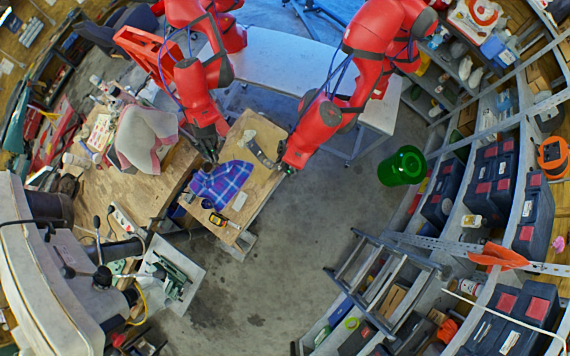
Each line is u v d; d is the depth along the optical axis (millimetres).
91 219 833
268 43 990
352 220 1669
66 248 289
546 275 318
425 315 809
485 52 706
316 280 1599
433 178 1333
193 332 1512
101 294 281
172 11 364
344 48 397
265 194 903
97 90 1920
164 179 864
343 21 1830
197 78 436
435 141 1720
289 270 1613
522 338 169
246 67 965
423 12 282
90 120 925
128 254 552
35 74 1175
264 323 1540
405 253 968
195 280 607
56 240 274
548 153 369
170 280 563
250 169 913
